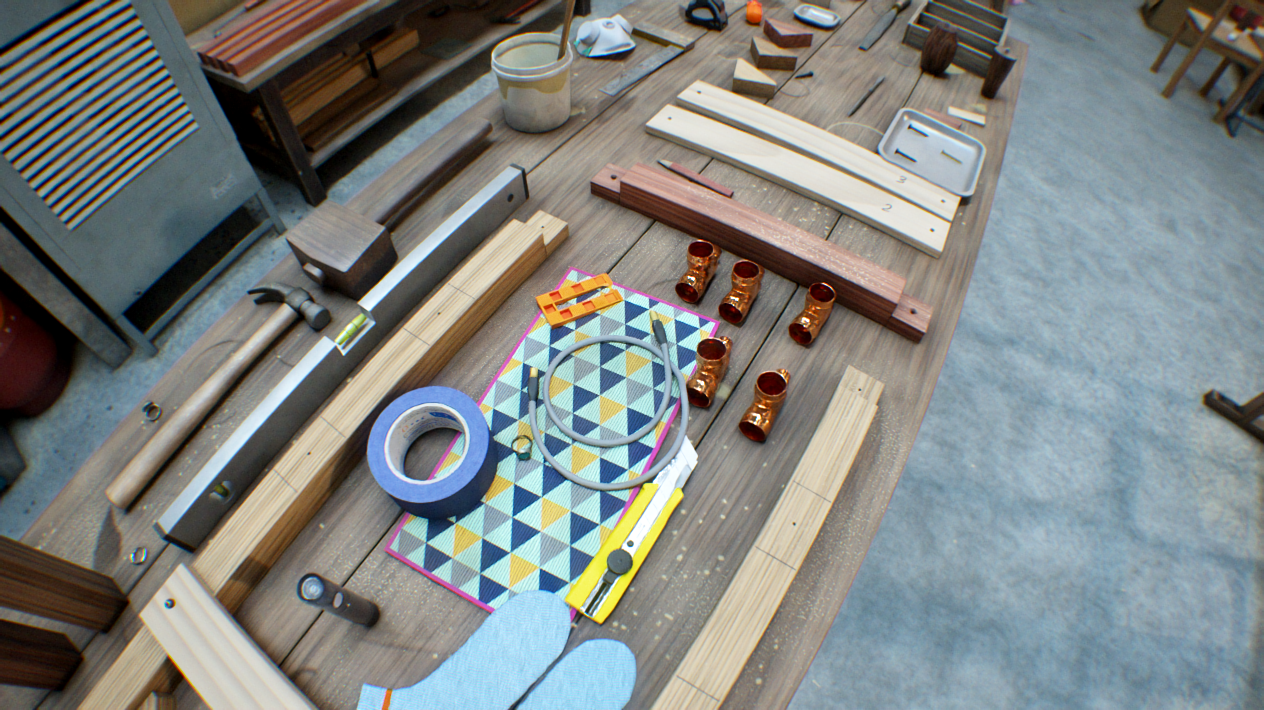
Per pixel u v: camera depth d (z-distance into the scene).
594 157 0.822
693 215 0.710
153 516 0.534
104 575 0.483
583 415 0.603
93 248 1.217
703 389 0.589
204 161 1.406
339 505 0.552
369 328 0.628
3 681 0.362
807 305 0.638
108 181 1.176
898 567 1.244
